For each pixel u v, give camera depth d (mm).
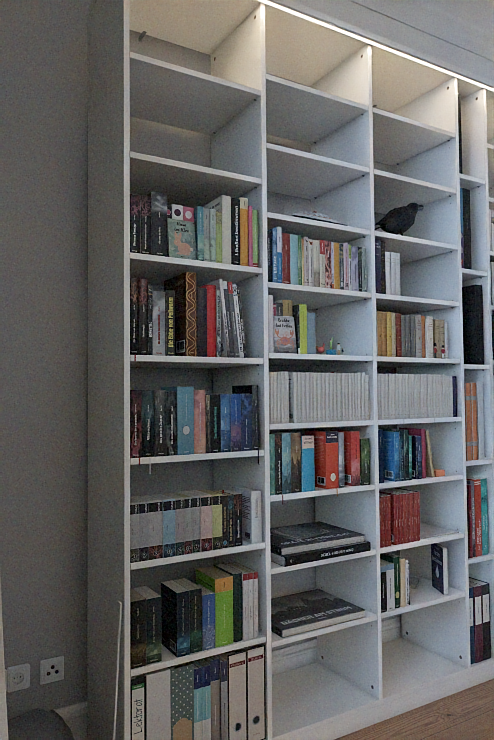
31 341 2128
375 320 2397
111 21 2004
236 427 2062
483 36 3426
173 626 1948
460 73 2666
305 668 2608
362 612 2318
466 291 2777
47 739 1779
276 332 2175
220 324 2047
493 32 3442
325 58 2536
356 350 2469
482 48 3440
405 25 3152
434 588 2657
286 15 2247
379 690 2335
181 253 1985
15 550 2075
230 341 2067
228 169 2360
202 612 1975
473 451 2688
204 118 2334
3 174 2101
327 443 2267
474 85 2770
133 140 2353
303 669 2598
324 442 2272
